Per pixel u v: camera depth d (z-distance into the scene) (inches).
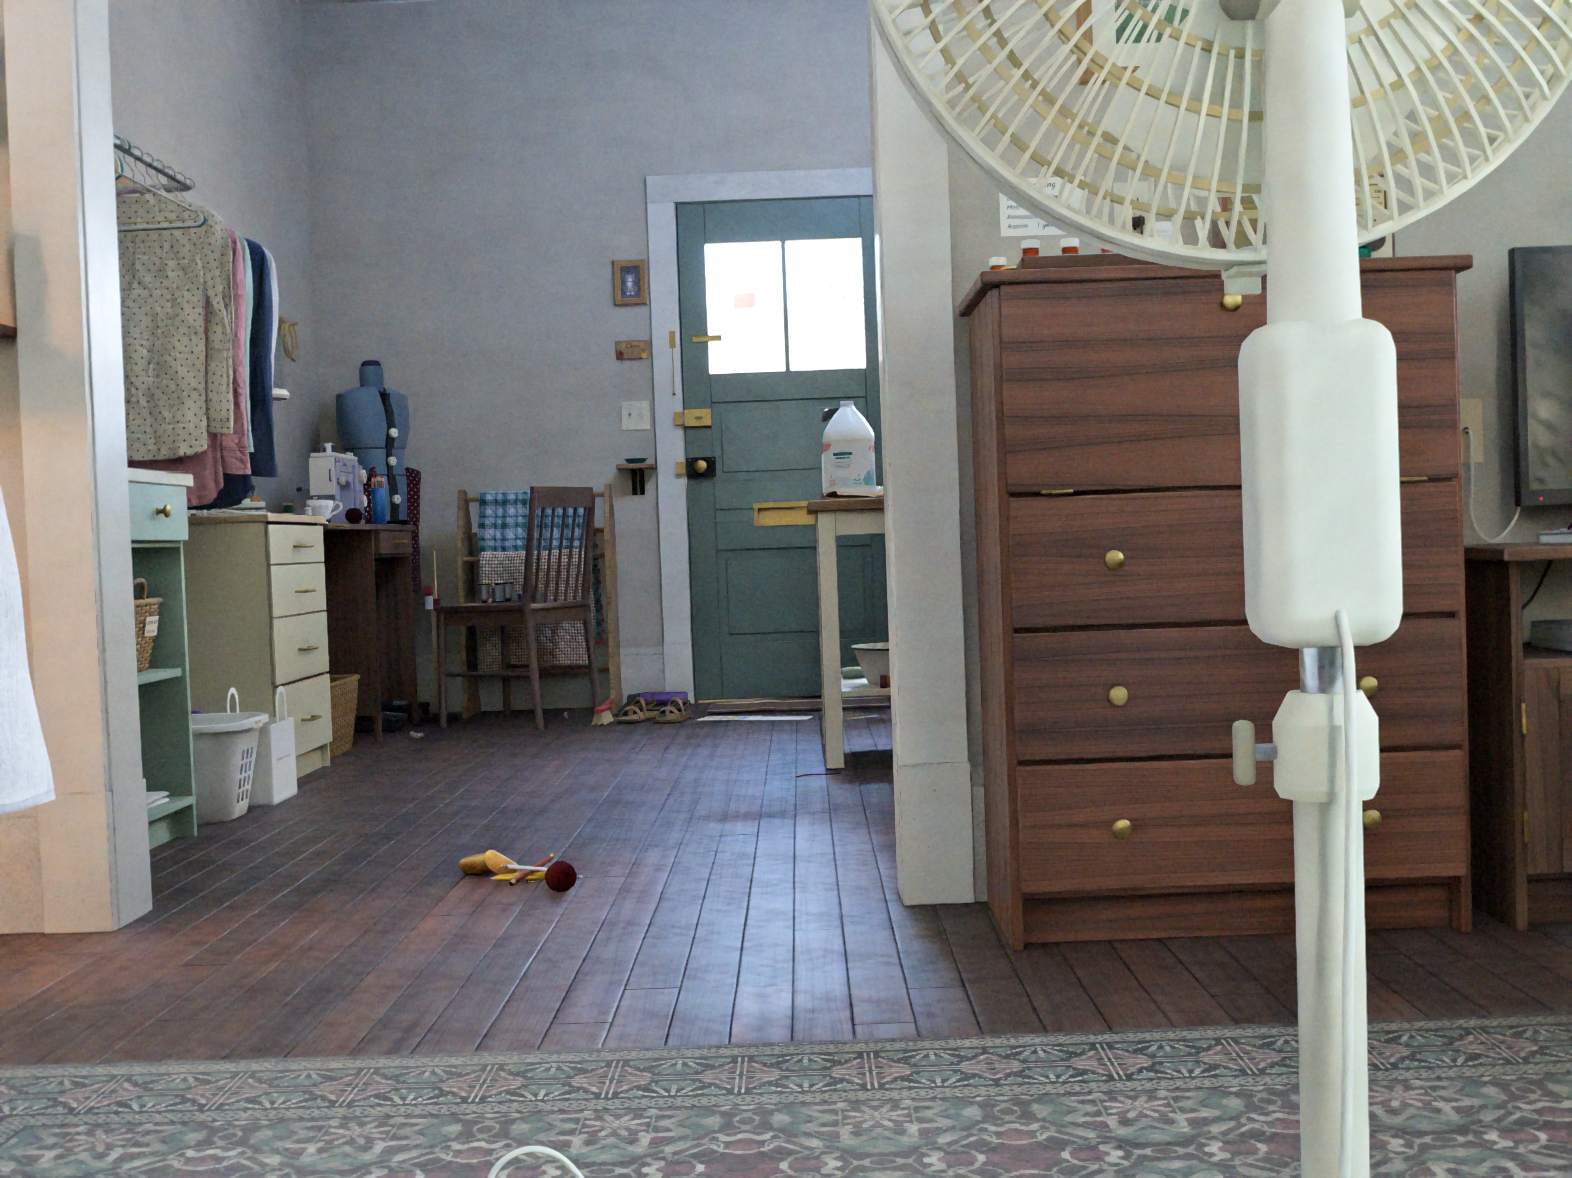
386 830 164.88
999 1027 91.70
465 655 273.26
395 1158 74.26
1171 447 106.53
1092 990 98.36
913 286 121.72
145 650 160.27
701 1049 88.88
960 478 122.92
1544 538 110.64
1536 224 122.13
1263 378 35.50
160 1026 97.65
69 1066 89.45
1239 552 106.76
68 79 121.54
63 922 123.20
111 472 125.84
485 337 283.64
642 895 129.93
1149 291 106.23
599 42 281.99
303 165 279.95
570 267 283.20
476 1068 86.93
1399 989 95.92
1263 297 106.21
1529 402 116.22
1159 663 107.00
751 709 266.39
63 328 122.11
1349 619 35.40
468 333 283.63
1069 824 107.35
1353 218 35.75
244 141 249.56
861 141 282.30
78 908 123.16
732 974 105.16
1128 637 106.96
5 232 122.70
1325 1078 36.27
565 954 111.91
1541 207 122.09
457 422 284.11
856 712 260.43
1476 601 113.00
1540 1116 73.90
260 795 184.06
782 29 281.78
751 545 283.79
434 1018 97.53
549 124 282.46
